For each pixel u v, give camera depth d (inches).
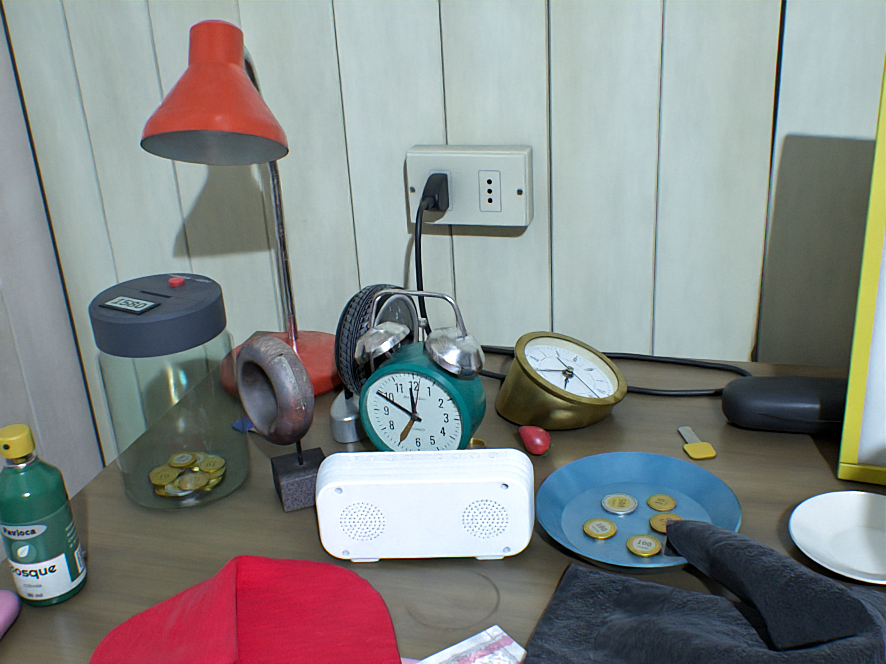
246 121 28.52
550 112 37.48
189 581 26.62
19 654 24.31
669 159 36.92
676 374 36.45
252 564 26.37
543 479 30.33
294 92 39.95
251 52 39.76
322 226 42.05
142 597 26.10
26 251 44.46
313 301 43.68
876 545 26.07
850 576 24.21
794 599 21.11
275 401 28.96
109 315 27.51
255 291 44.33
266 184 41.98
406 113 39.03
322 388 36.24
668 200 37.55
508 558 26.77
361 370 31.65
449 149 38.16
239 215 42.97
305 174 41.29
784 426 31.38
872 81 33.98
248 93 29.36
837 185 35.66
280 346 27.34
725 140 36.09
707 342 39.42
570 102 37.07
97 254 45.89
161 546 28.20
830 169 35.50
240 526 28.90
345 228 41.79
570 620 24.06
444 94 38.35
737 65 34.95
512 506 25.89
